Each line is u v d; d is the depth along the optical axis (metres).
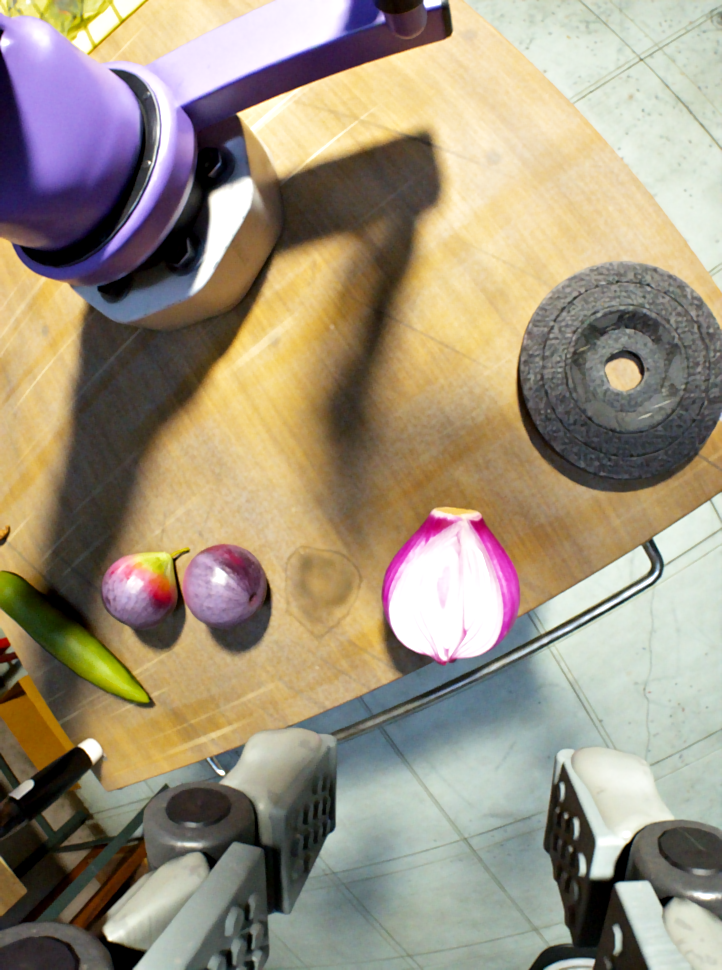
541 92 0.225
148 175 0.189
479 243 0.248
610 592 1.019
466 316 0.256
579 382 0.235
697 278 0.216
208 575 0.266
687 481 0.231
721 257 0.858
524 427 0.254
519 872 1.162
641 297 0.218
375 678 0.297
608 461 0.234
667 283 0.213
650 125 0.858
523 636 1.089
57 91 0.144
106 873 1.522
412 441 0.273
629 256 0.226
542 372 0.238
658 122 0.851
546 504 0.256
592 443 0.235
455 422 0.265
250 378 0.297
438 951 1.282
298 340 0.285
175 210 0.209
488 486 0.264
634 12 0.815
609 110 0.880
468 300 0.254
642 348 0.226
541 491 0.256
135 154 0.184
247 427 0.301
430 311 0.261
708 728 0.972
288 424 0.293
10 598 0.342
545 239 0.238
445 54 0.236
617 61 0.852
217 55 0.186
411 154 0.252
